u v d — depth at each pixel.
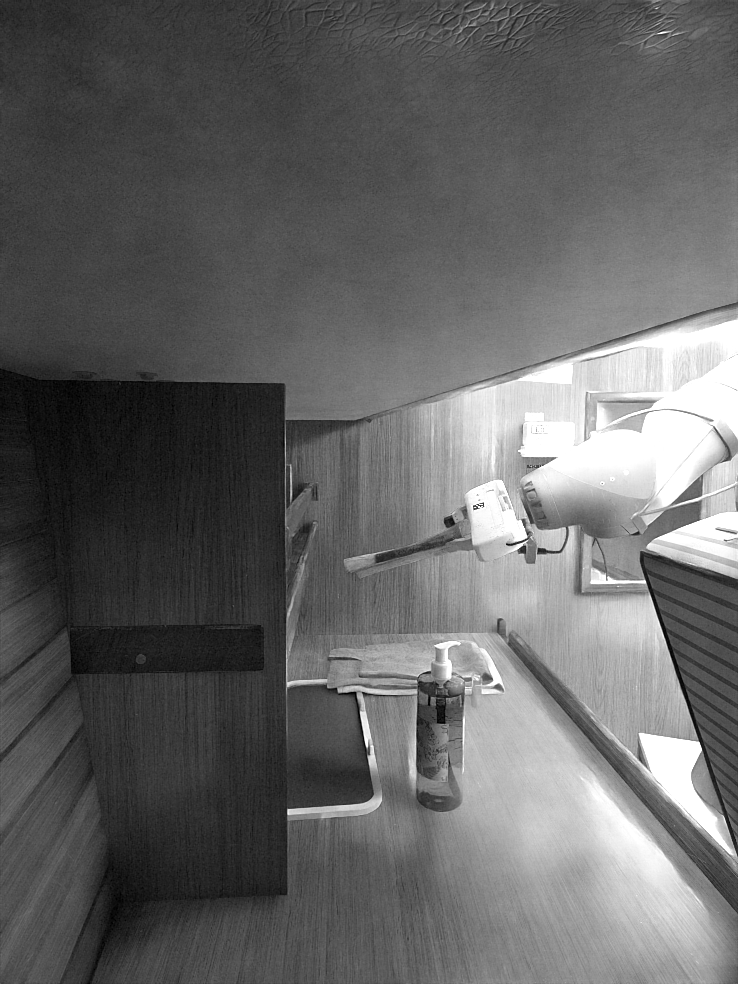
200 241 0.191
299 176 0.145
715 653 0.469
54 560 0.535
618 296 0.255
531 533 0.795
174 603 0.546
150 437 0.532
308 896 0.575
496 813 0.709
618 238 0.186
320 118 0.120
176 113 0.118
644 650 1.446
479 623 1.411
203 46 0.098
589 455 0.802
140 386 0.528
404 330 0.331
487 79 0.107
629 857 0.634
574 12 0.090
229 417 0.536
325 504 1.361
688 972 0.494
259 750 0.563
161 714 0.554
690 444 0.821
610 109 0.116
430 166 0.139
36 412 0.523
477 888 0.588
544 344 0.372
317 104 0.115
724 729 0.504
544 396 1.376
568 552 1.412
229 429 0.537
